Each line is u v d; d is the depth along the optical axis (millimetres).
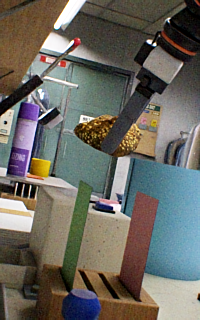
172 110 5484
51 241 530
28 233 744
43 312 416
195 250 748
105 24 5179
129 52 5282
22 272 529
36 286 517
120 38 5241
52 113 1378
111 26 5201
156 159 5461
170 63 576
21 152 1266
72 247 440
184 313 566
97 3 4667
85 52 5131
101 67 5192
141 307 409
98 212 555
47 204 559
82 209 429
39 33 610
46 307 404
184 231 736
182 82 5500
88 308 324
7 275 524
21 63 876
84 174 5292
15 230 737
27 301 496
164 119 5460
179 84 5490
